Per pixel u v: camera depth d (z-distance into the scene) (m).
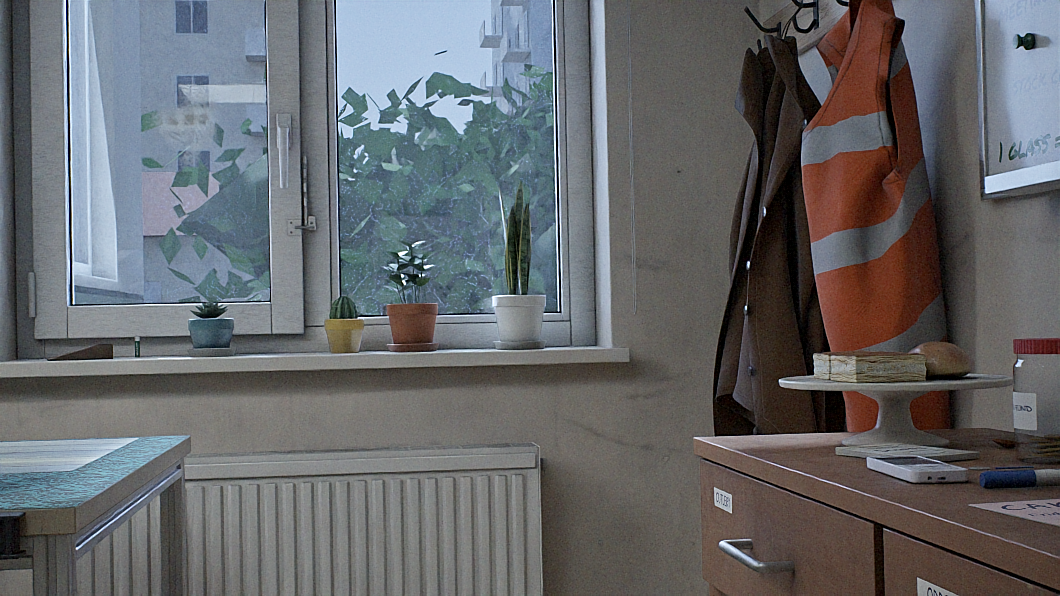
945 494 1.142
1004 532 0.940
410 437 2.657
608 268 2.729
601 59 2.762
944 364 1.554
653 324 2.729
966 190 1.866
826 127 1.968
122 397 2.583
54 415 2.565
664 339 2.731
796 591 1.348
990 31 1.759
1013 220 1.736
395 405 2.654
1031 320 1.695
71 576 1.409
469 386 2.675
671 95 2.743
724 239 2.752
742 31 2.766
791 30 2.523
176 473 2.172
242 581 2.481
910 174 1.884
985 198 1.771
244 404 2.614
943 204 1.938
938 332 1.887
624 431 2.716
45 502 1.429
